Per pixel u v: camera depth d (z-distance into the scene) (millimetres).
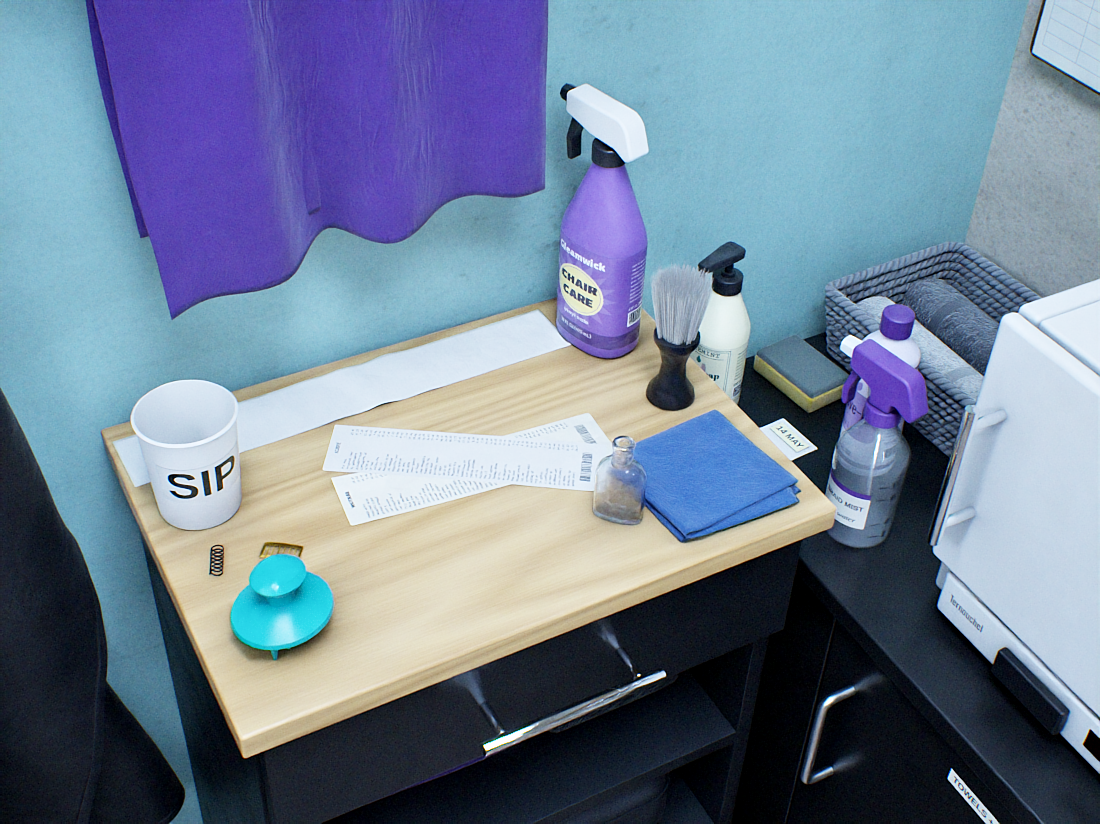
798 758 1519
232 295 1260
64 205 1131
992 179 1660
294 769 1082
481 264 1380
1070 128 1533
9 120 1068
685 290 1221
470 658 1081
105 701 1403
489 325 1387
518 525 1178
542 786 1375
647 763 1399
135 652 1466
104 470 1307
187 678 1348
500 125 1168
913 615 1329
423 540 1161
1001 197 1656
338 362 1336
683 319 1236
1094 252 1553
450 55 1120
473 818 1346
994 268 1617
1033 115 1575
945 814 1297
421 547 1155
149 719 1537
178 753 1593
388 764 1138
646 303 1526
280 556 1056
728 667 1407
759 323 1638
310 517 1177
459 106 1151
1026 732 1230
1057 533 1138
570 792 1371
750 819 1670
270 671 1053
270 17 1026
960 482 1230
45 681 1235
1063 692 1192
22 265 1144
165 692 1524
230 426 1112
